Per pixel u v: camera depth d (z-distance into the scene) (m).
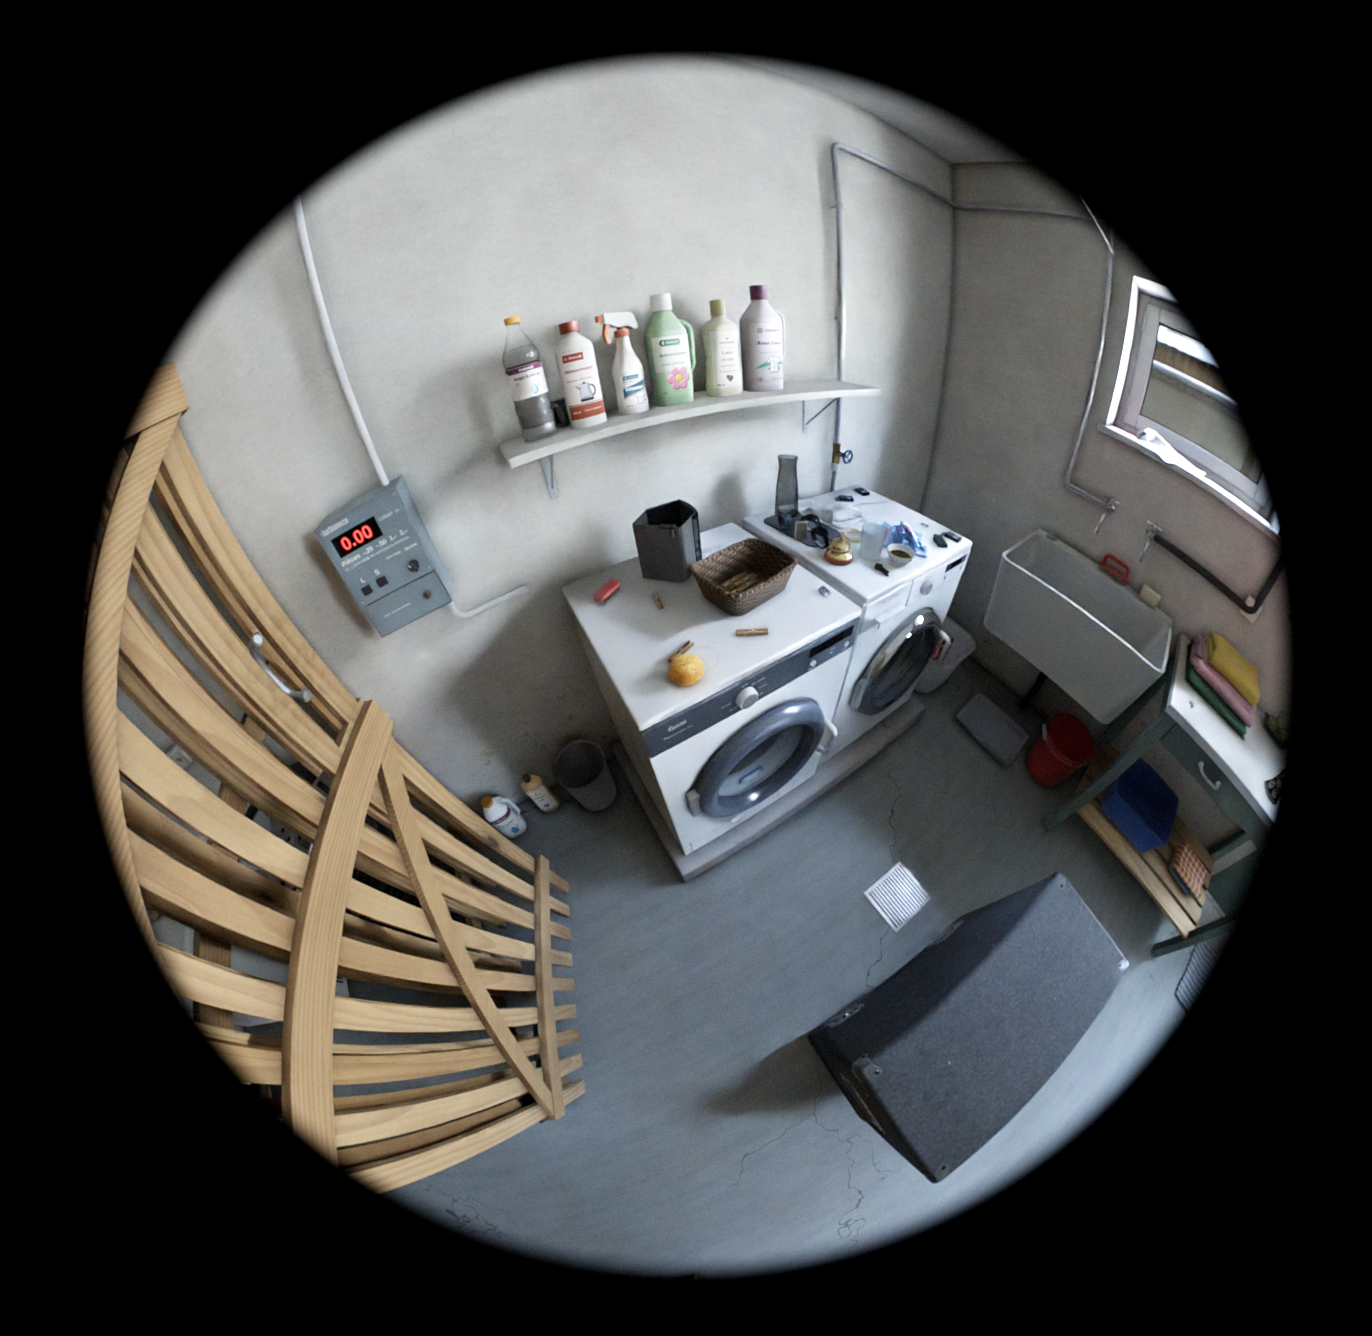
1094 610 1.099
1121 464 0.807
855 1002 0.906
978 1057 0.402
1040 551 1.258
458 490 0.820
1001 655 1.742
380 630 0.802
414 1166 0.198
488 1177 0.527
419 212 0.355
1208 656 0.586
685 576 1.007
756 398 0.813
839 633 0.893
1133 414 0.744
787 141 0.477
